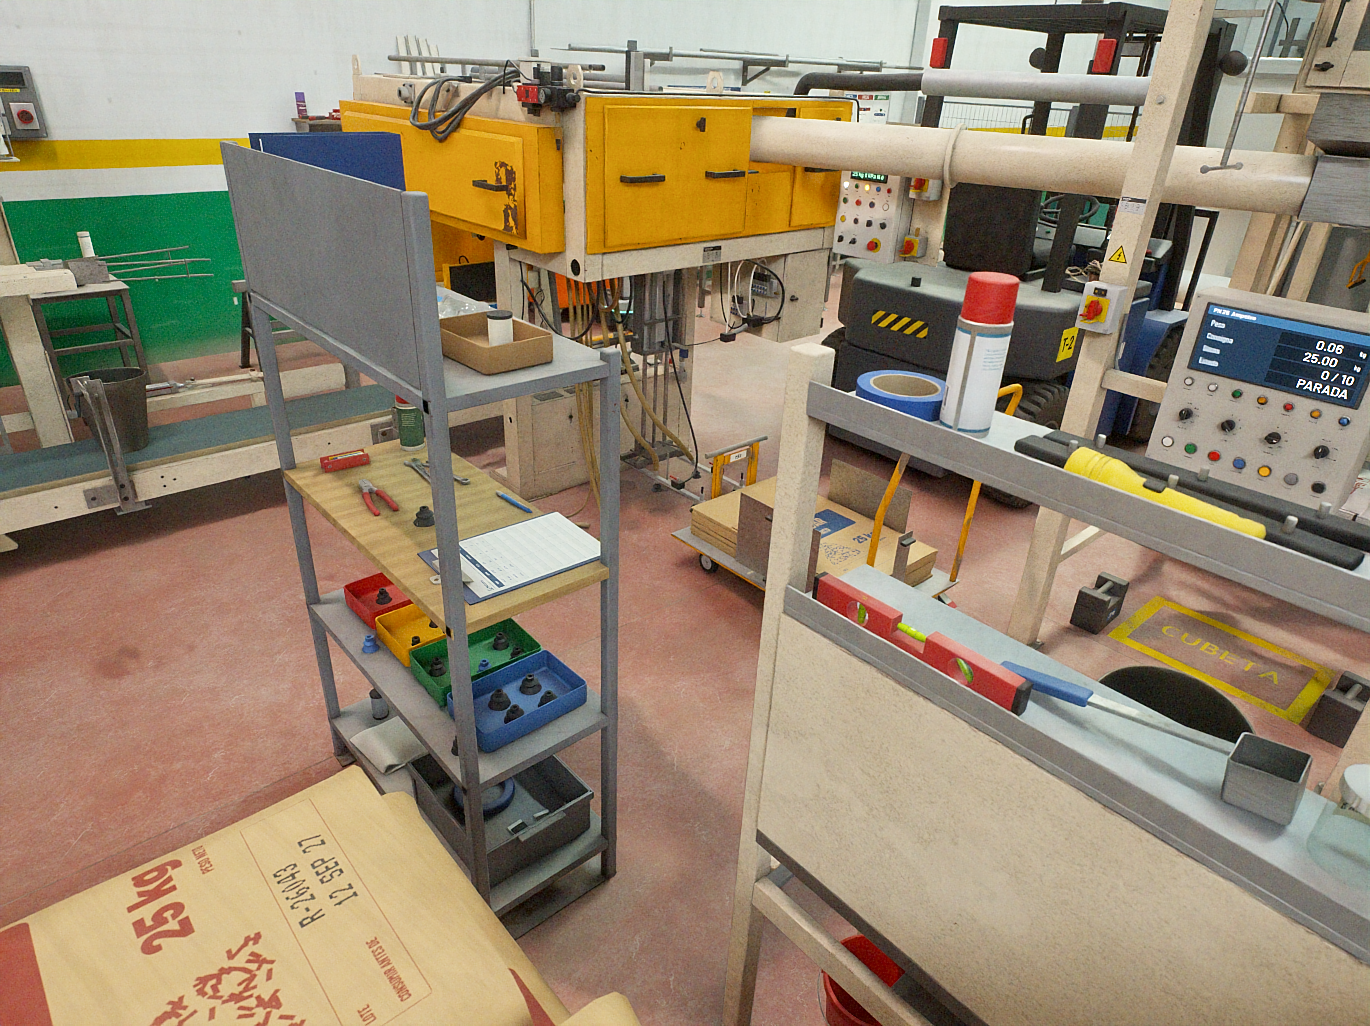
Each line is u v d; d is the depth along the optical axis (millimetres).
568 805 1986
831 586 1111
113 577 3223
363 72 5569
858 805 1131
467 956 856
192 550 3418
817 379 1008
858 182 3574
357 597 2235
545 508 3864
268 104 5281
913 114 9151
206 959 839
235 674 2753
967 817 994
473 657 2036
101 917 875
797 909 1347
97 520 3601
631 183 2999
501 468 4011
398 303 1294
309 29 5278
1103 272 2487
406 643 2074
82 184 4822
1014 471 832
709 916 2037
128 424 3387
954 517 3951
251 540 3507
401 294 1277
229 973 827
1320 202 2495
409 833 1150
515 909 2026
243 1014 793
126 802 2270
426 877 946
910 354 3885
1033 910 958
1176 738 934
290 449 2025
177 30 4850
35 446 4230
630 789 2384
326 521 3674
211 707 2610
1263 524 750
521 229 3049
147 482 3371
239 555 3399
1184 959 834
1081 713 965
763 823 1307
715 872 2149
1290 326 2080
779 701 1196
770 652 1195
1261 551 687
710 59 7334
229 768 2392
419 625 2142
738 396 5300
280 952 849
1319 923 733
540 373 1446
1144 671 1241
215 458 3508
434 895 922
